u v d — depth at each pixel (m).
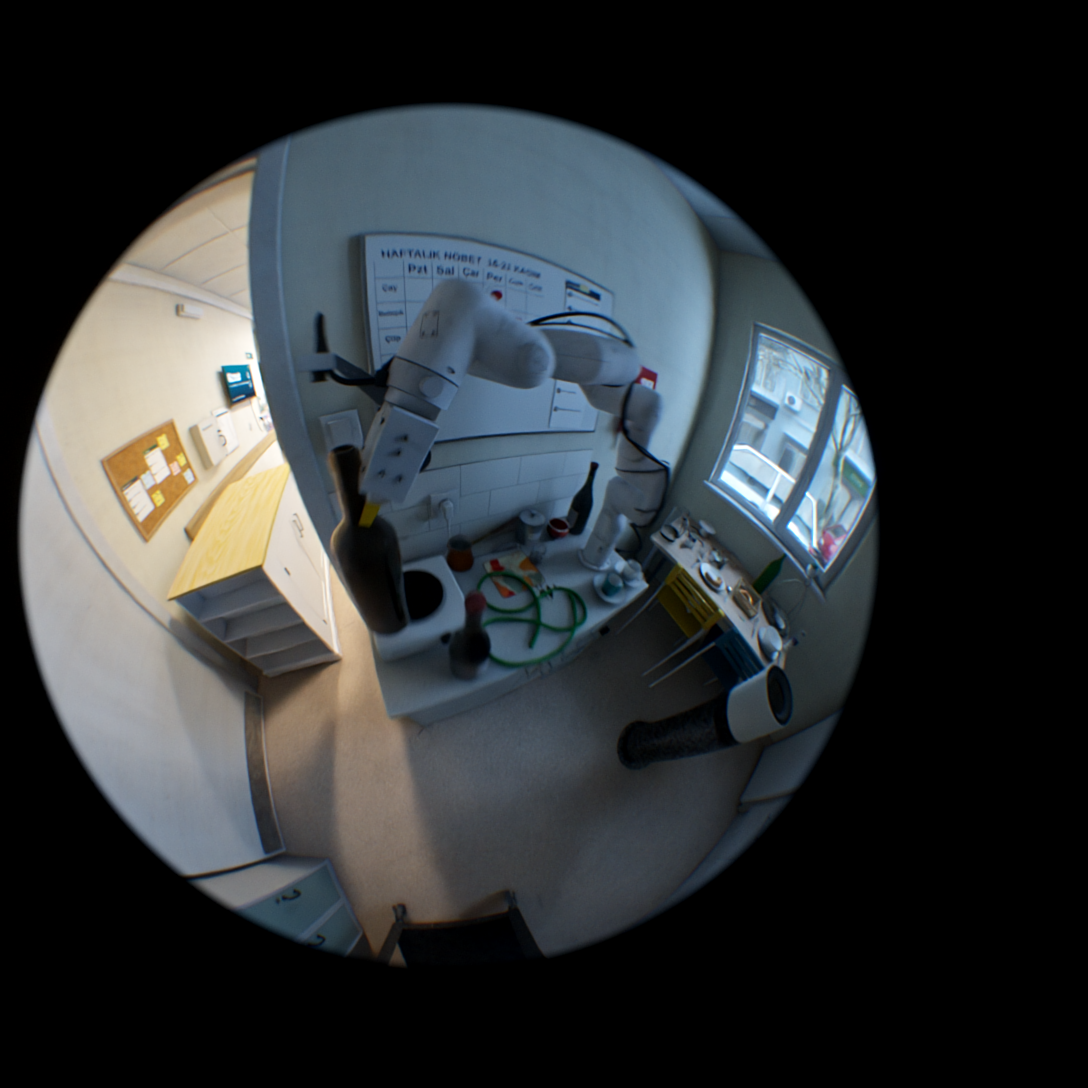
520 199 0.165
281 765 0.746
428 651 0.540
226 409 1.404
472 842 0.529
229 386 1.335
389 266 0.254
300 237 0.151
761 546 0.655
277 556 0.926
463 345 0.173
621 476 0.509
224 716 0.645
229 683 0.807
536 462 0.701
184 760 0.270
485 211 0.194
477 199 0.167
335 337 0.327
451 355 0.176
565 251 0.279
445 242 0.239
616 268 0.308
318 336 0.149
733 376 0.547
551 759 0.847
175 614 0.692
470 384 0.476
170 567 0.733
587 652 1.308
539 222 0.217
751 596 0.632
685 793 0.392
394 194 0.134
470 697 0.745
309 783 0.707
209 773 0.341
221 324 1.017
